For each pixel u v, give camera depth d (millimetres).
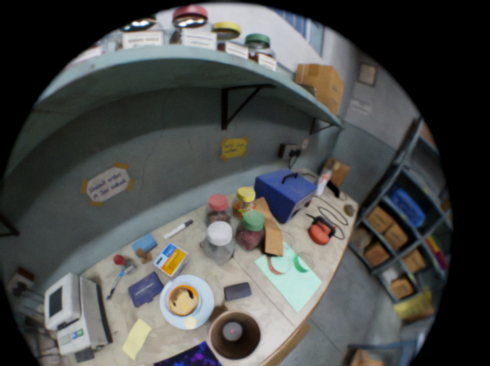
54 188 138
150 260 394
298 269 382
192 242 451
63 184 157
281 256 385
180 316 253
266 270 384
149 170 325
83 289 217
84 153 163
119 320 257
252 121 397
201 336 264
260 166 629
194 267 392
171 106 226
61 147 105
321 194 692
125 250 417
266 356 225
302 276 365
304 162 922
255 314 303
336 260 397
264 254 424
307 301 314
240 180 617
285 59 191
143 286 324
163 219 489
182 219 521
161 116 233
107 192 269
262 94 277
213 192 565
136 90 124
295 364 628
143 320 273
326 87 205
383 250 840
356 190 1184
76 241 263
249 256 420
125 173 275
